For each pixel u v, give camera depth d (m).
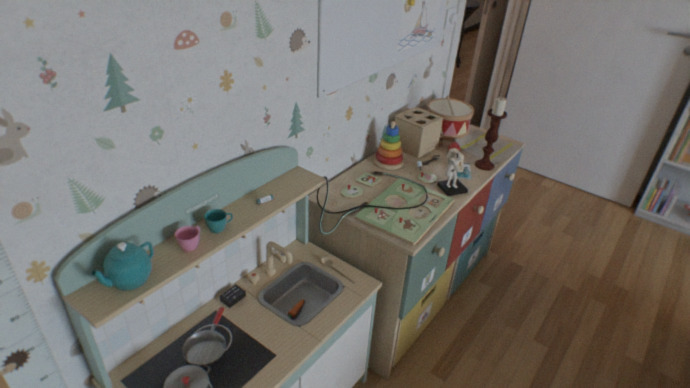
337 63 1.519
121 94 0.987
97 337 1.139
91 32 0.893
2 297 0.947
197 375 1.155
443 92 2.284
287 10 1.274
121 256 1.014
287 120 1.446
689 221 2.704
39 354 1.063
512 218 2.746
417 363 1.899
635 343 2.043
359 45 1.578
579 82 2.773
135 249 1.035
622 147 2.780
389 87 1.867
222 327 1.343
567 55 2.751
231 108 1.246
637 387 1.864
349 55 1.554
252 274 1.481
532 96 2.972
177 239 1.137
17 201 0.902
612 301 2.242
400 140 1.952
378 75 1.768
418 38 1.879
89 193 1.014
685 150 2.531
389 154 1.811
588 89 2.759
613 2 2.507
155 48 1.010
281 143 1.465
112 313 0.996
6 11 0.775
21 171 0.887
